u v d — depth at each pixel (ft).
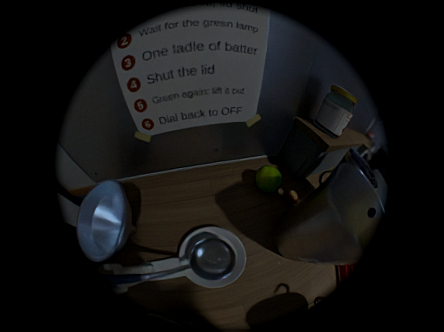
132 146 0.528
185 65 0.305
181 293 0.286
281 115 0.621
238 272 0.365
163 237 0.487
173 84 0.357
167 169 0.774
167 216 0.574
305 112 0.622
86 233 0.198
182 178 0.761
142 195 0.643
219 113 0.534
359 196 0.237
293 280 0.316
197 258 0.419
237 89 0.444
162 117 0.463
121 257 0.338
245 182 0.761
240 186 0.739
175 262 0.392
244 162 0.886
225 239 0.502
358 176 0.237
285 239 0.373
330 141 0.467
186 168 0.793
